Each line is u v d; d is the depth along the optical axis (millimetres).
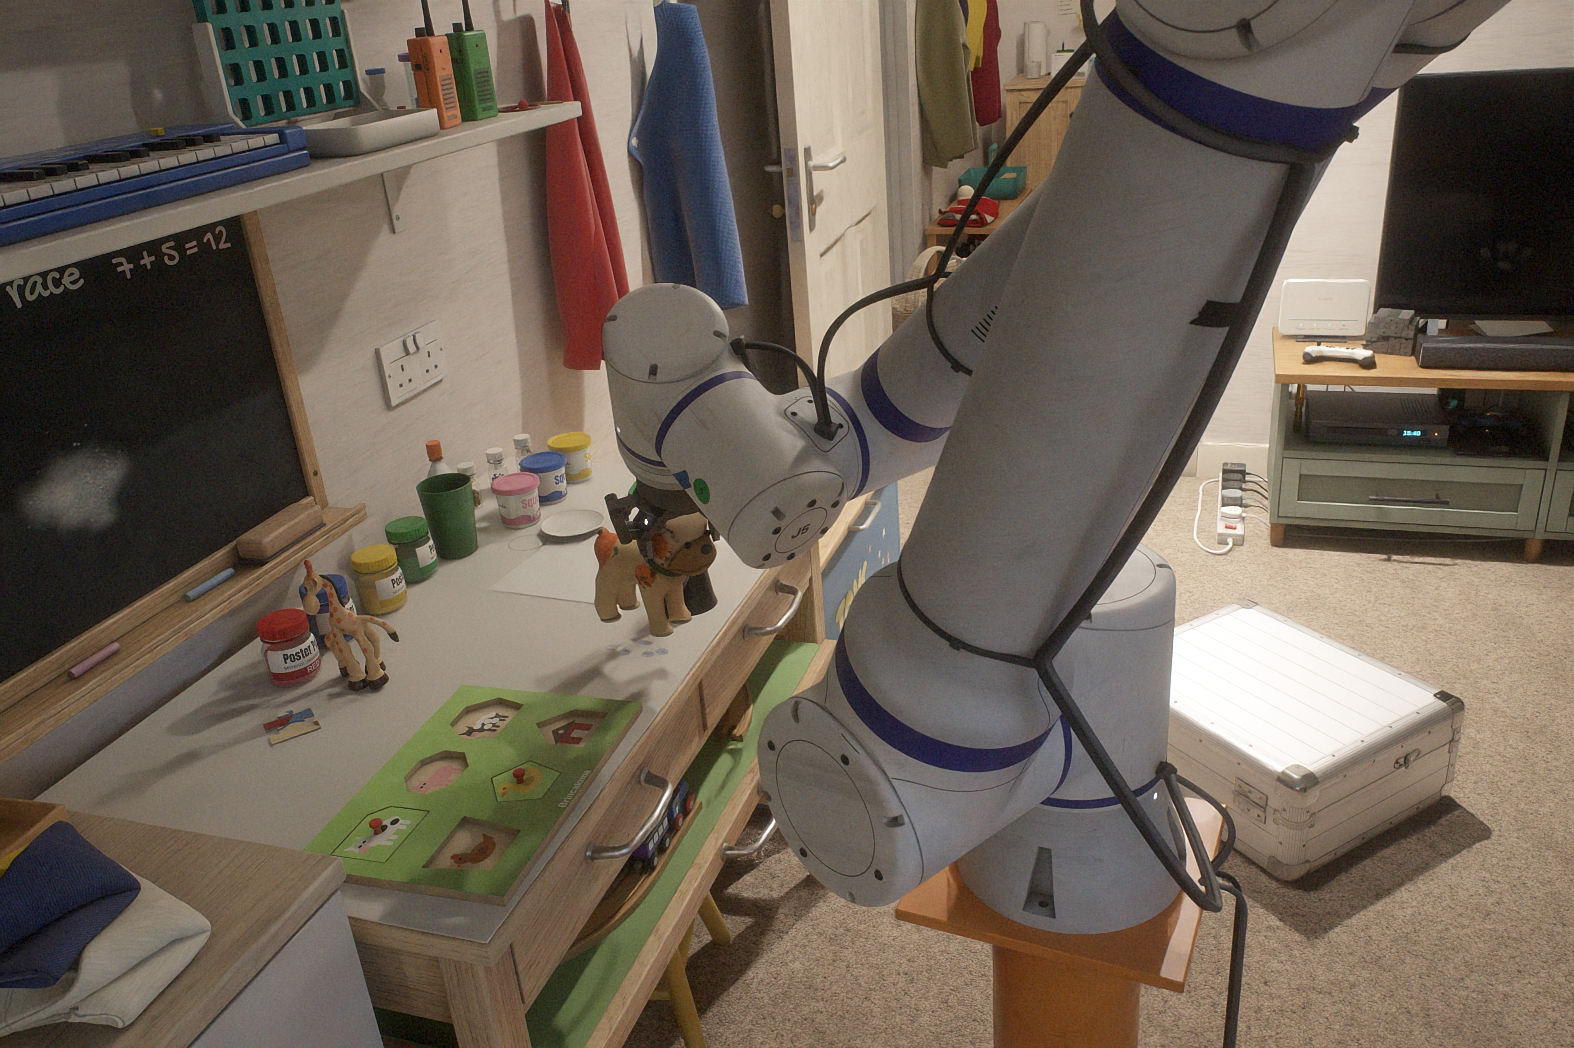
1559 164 2797
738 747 1652
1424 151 2869
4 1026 825
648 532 1213
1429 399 3075
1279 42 482
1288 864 2000
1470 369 2842
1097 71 567
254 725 1331
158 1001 859
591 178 2129
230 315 1459
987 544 707
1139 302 587
